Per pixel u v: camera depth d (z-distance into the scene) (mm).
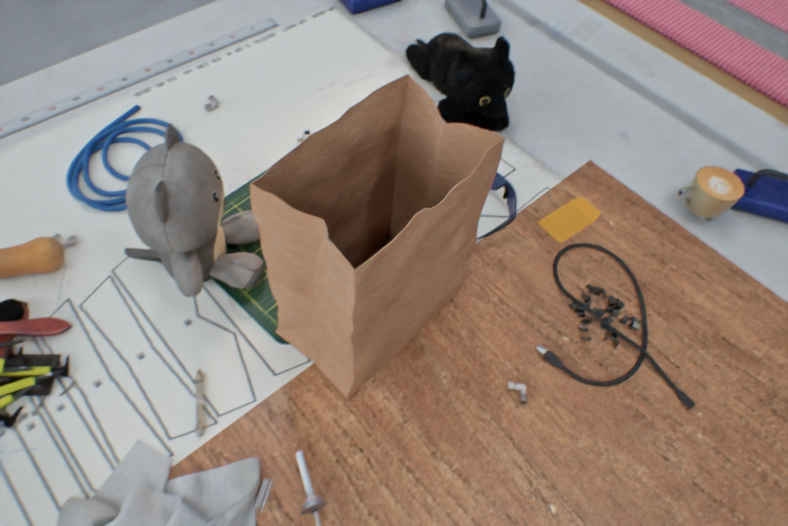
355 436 864
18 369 853
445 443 865
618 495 837
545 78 1349
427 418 885
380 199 938
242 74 1302
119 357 915
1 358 878
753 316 1017
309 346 914
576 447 872
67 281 986
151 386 891
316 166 742
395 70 1337
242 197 1102
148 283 992
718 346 980
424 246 731
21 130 1173
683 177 1196
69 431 847
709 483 853
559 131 1253
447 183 830
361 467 840
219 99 1253
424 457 852
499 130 1245
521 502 824
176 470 824
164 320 954
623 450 873
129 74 1280
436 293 900
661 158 1223
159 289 986
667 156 1228
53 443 837
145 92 1253
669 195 1166
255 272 963
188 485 802
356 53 1364
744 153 1245
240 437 855
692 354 969
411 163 875
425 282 825
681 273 1060
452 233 791
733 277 1061
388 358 920
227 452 842
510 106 1289
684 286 1044
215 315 964
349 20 1434
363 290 652
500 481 839
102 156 1130
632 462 864
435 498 821
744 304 1030
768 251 1100
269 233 719
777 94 1347
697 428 898
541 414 898
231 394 891
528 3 1515
